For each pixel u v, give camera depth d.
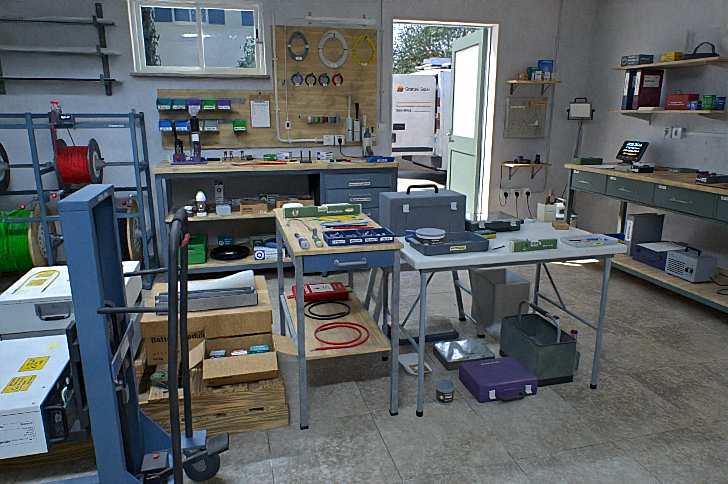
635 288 3.877
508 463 1.955
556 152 5.139
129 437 1.569
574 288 3.874
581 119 4.846
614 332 3.109
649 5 4.260
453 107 5.889
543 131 4.977
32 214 3.624
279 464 1.946
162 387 2.071
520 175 5.096
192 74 4.060
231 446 2.049
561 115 5.055
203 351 2.115
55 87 3.892
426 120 8.706
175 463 1.421
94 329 1.323
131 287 2.225
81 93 3.946
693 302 3.598
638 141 4.279
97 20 3.705
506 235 2.455
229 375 1.995
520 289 3.021
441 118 8.583
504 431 2.150
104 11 3.857
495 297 2.986
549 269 4.334
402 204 2.384
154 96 4.082
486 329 3.103
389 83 4.541
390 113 4.608
